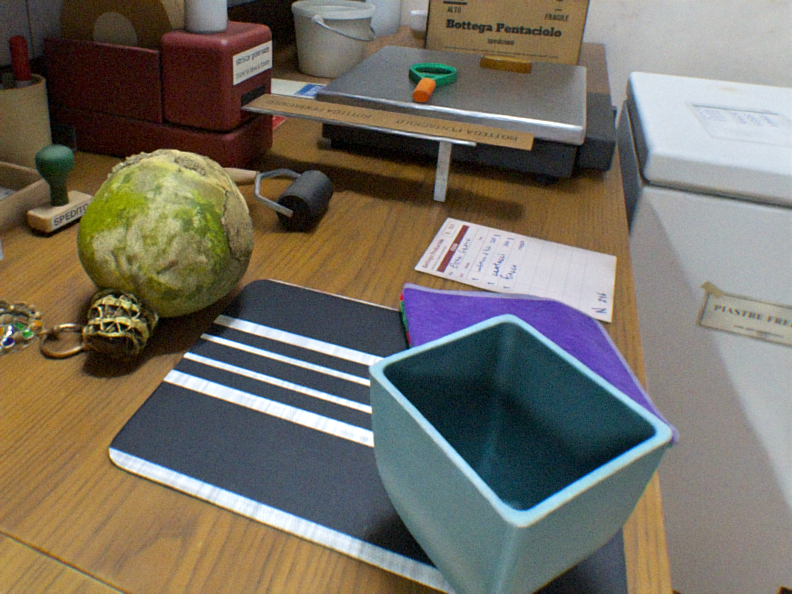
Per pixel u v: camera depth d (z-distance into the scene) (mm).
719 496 1061
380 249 550
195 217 401
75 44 701
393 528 301
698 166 903
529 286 500
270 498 315
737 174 887
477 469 319
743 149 924
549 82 804
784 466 1002
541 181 692
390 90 749
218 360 408
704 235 934
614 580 281
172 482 322
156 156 429
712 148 925
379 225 592
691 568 1126
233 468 331
